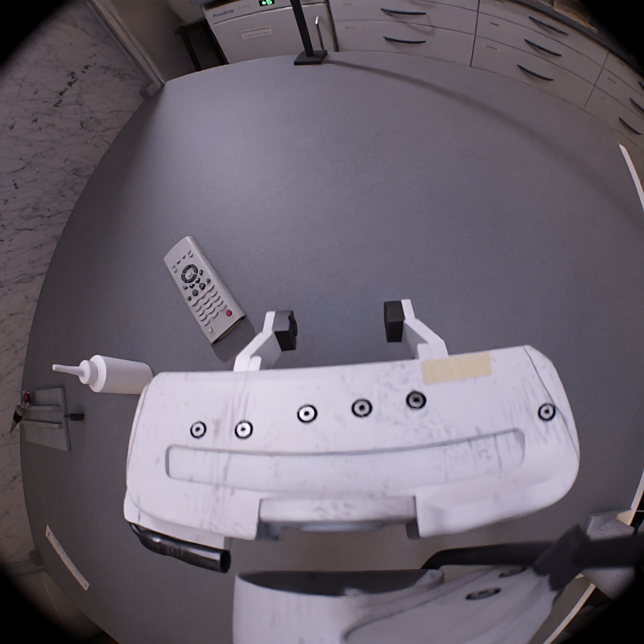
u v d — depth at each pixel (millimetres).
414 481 86
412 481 87
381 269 323
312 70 442
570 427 76
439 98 373
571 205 294
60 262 458
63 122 361
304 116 405
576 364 253
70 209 491
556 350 263
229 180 396
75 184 479
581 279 272
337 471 94
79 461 342
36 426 367
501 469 81
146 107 542
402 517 73
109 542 299
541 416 86
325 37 721
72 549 304
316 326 321
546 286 281
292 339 162
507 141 333
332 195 356
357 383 115
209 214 387
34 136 302
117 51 377
